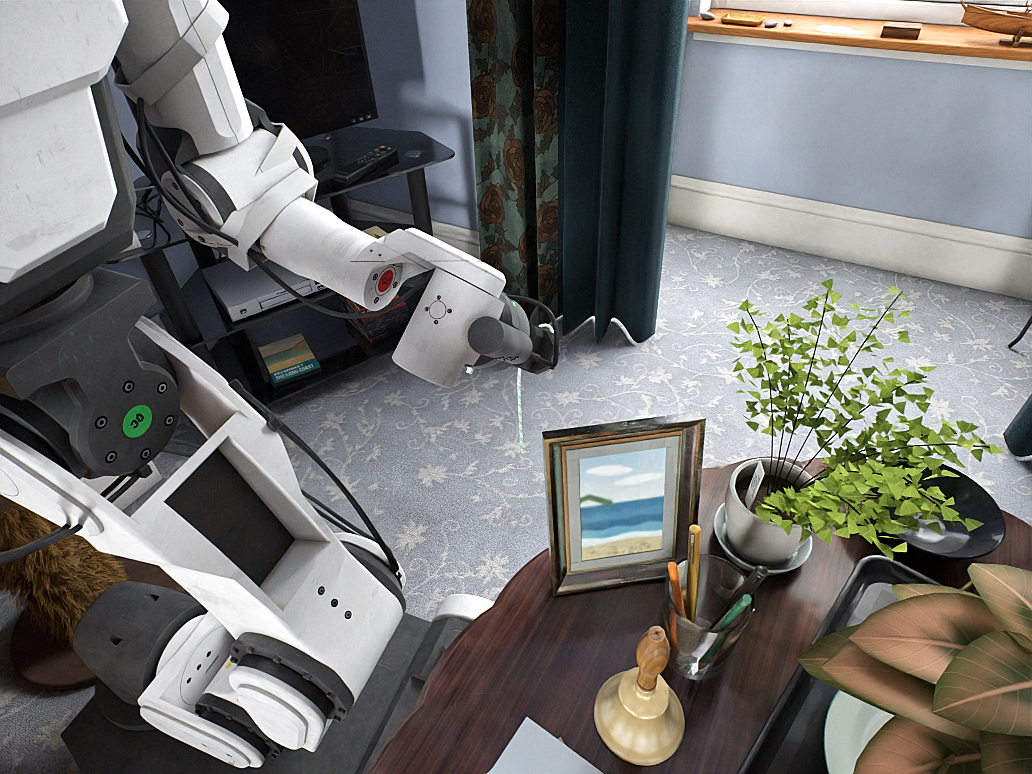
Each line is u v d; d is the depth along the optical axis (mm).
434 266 654
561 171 1801
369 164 1594
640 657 511
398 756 587
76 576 1250
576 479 637
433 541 1503
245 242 622
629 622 673
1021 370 1867
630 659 644
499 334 569
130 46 544
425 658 1088
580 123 1641
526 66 1644
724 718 601
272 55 1474
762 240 2435
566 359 1977
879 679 454
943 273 2193
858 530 498
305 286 1668
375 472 1666
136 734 1052
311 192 682
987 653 406
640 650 509
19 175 404
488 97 1752
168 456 1735
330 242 619
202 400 645
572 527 665
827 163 2187
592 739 591
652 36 1478
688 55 2202
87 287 520
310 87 1560
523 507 1566
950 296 2146
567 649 654
